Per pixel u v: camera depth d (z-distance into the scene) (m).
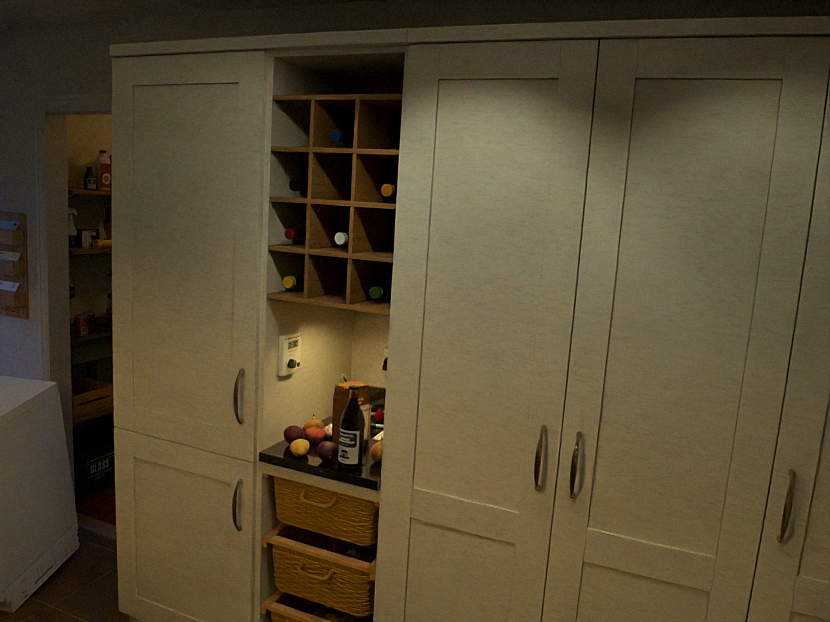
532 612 1.822
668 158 1.556
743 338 1.539
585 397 1.694
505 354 1.772
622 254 1.624
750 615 1.596
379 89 2.207
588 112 1.607
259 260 2.045
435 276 1.823
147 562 2.400
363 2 2.423
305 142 2.156
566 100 1.624
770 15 1.924
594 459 1.704
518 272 1.731
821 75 1.406
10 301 3.270
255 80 1.964
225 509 2.220
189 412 2.230
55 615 2.667
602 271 1.640
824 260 1.447
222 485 2.212
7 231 3.218
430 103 1.761
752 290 1.519
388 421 1.926
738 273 1.527
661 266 1.591
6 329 3.421
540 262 1.705
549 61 1.628
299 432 2.183
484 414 1.815
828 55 1.396
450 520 1.887
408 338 1.869
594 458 1.703
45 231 3.200
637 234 1.604
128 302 2.269
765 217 1.484
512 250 1.730
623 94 1.571
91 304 3.994
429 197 1.794
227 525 2.225
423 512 1.918
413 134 1.790
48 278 3.239
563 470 1.739
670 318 1.598
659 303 1.603
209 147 2.067
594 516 1.729
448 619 1.937
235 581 2.233
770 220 1.480
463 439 1.849
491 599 1.874
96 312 4.035
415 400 1.884
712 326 1.562
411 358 1.873
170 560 2.352
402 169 1.815
